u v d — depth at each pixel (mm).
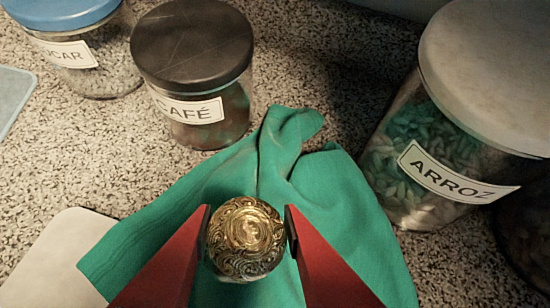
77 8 257
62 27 257
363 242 260
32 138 317
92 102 342
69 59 287
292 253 133
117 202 288
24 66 363
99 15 265
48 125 326
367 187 266
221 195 269
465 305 258
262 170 267
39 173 299
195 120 267
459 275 270
